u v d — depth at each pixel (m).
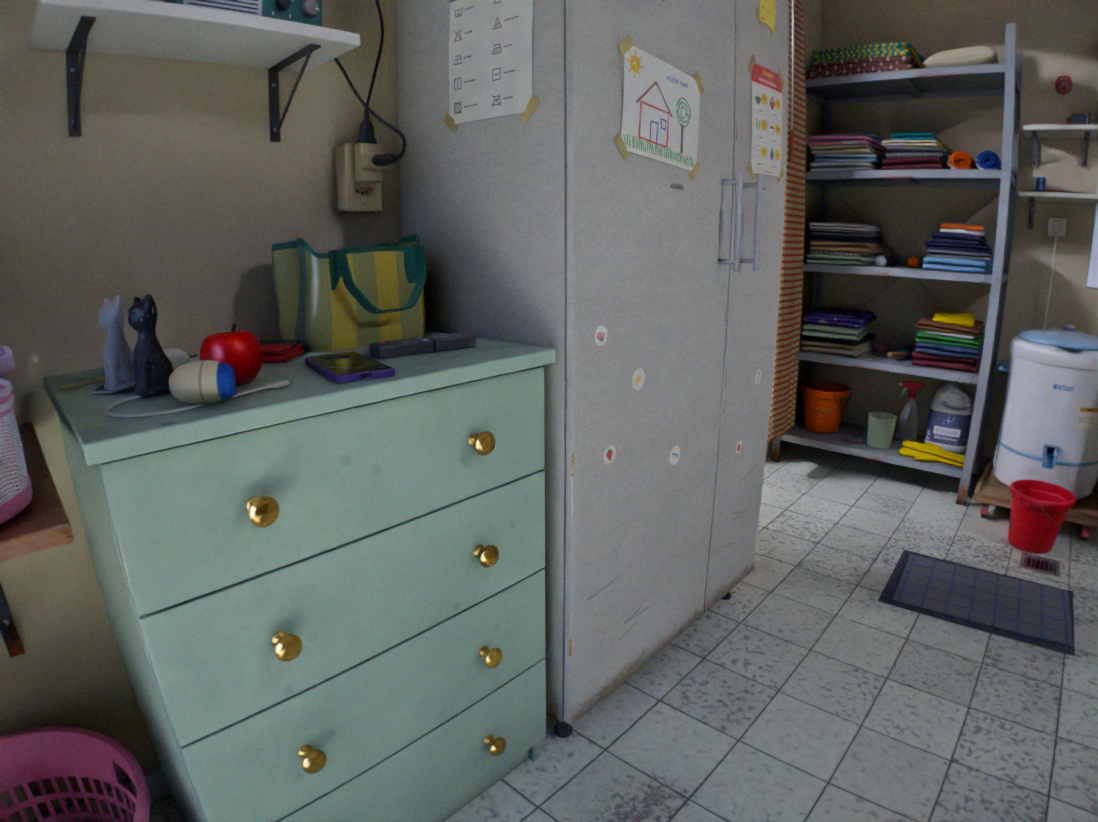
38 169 0.729
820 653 1.428
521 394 0.907
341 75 1.039
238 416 0.595
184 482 0.574
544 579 1.023
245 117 0.934
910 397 2.532
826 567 1.832
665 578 1.294
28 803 0.751
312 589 0.702
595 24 0.853
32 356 0.767
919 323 2.268
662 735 1.197
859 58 2.197
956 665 1.323
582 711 1.141
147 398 0.650
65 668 0.845
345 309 0.928
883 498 2.318
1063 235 2.068
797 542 2.002
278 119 0.970
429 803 0.910
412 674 0.840
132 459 0.534
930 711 1.186
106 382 0.678
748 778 1.069
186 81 0.854
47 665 0.823
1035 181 2.129
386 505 0.763
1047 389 1.883
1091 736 1.026
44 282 0.764
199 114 0.880
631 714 1.262
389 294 0.996
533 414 0.933
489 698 0.973
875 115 2.518
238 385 0.704
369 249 0.952
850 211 2.691
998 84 2.067
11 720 0.782
